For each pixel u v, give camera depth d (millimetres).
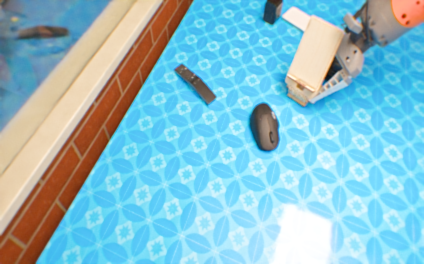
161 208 672
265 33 1002
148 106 833
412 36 990
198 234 640
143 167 729
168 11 1121
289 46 966
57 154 718
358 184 701
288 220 655
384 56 938
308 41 766
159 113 819
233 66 917
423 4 608
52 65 2117
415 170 720
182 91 863
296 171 720
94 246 628
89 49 850
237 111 822
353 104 833
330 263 606
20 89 1064
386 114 813
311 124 796
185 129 790
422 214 660
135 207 674
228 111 822
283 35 996
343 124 796
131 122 803
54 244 630
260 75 896
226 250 622
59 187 755
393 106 828
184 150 754
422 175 712
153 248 625
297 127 791
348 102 837
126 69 930
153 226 650
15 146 674
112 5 965
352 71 707
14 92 1037
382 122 798
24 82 1123
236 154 747
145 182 707
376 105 830
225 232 642
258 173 718
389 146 757
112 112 911
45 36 2290
